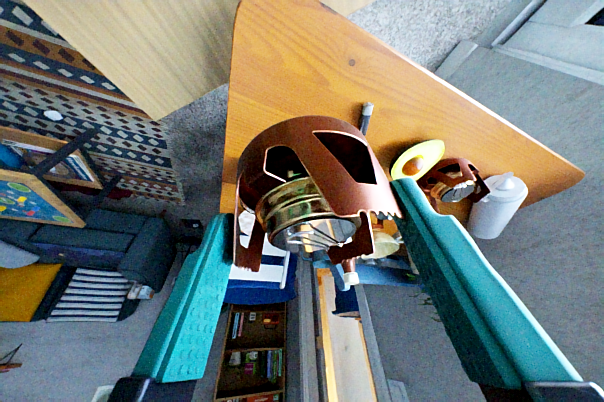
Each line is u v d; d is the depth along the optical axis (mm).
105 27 213
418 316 696
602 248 380
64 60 767
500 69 619
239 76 221
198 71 251
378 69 220
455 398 546
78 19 207
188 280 77
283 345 1810
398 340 750
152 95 274
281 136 86
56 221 997
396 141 304
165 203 1589
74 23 210
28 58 758
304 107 253
